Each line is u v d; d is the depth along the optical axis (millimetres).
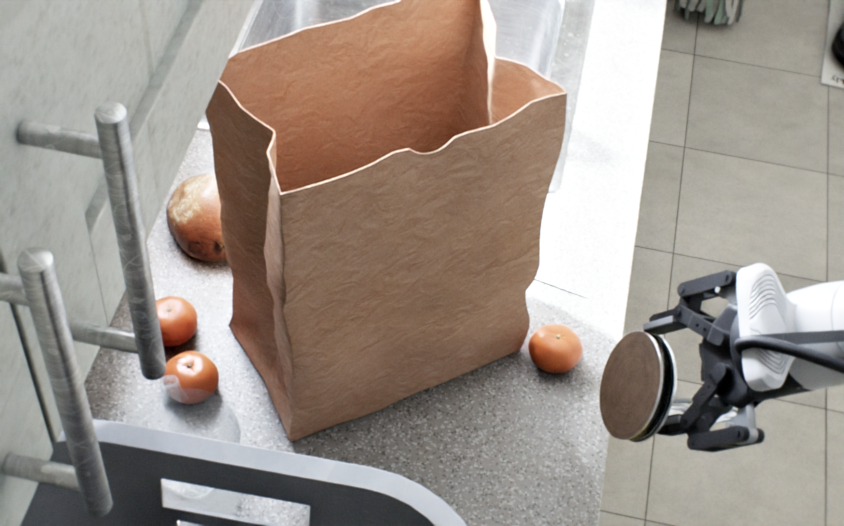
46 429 602
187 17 712
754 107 2918
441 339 1237
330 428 1267
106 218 628
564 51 1628
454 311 1215
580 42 1638
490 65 1136
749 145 2841
